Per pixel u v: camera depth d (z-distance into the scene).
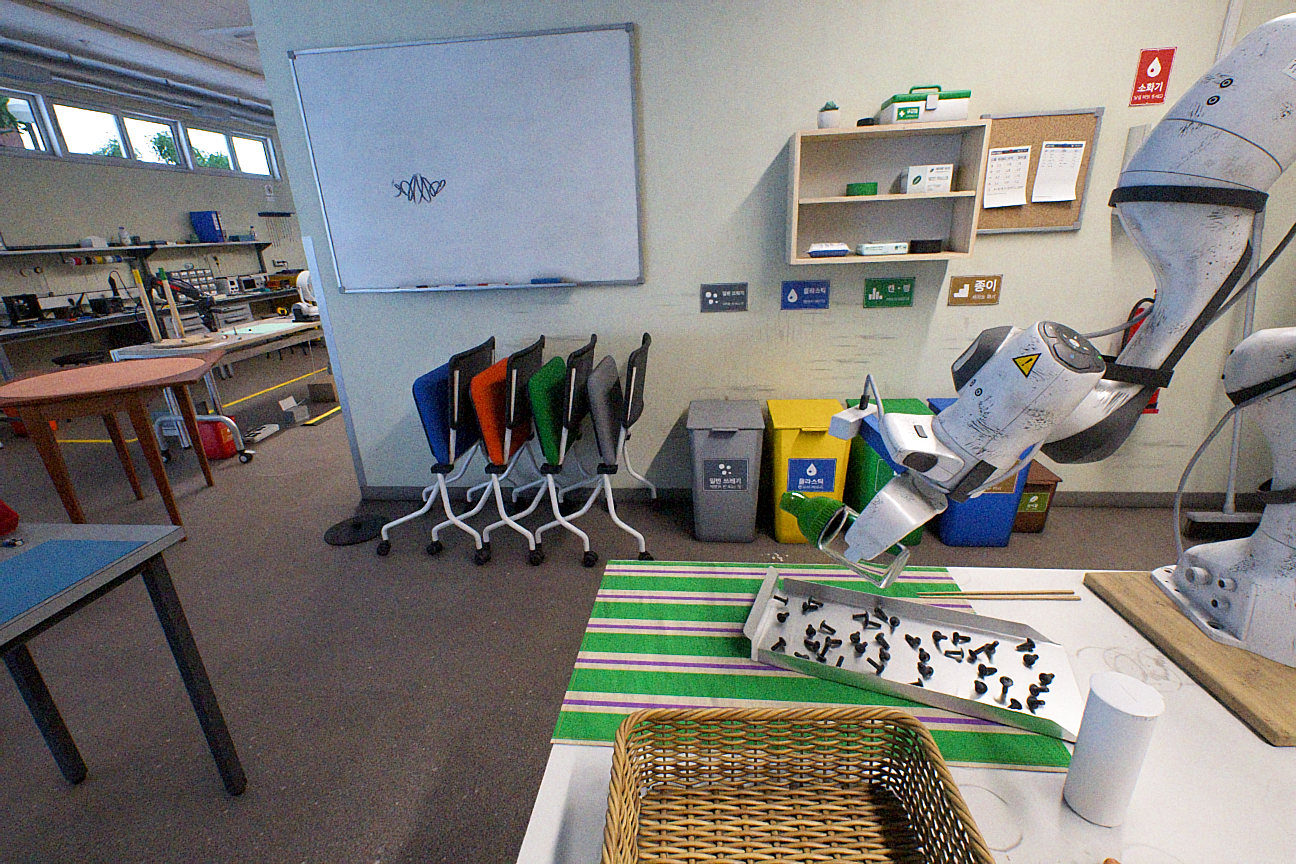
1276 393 0.657
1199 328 0.559
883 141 2.224
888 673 0.726
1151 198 0.537
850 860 0.514
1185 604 0.792
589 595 2.154
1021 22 2.061
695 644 0.793
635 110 2.265
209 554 2.553
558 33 2.204
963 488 0.596
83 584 1.045
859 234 2.344
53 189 4.876
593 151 2.334
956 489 0.596
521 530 2.327
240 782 1.429
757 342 2.542
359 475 2.982
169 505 2.606
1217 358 2.371
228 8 3.972
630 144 2.311
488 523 2.719
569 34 2.203
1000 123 2.156
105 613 2.171
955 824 0.474
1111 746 0.513
